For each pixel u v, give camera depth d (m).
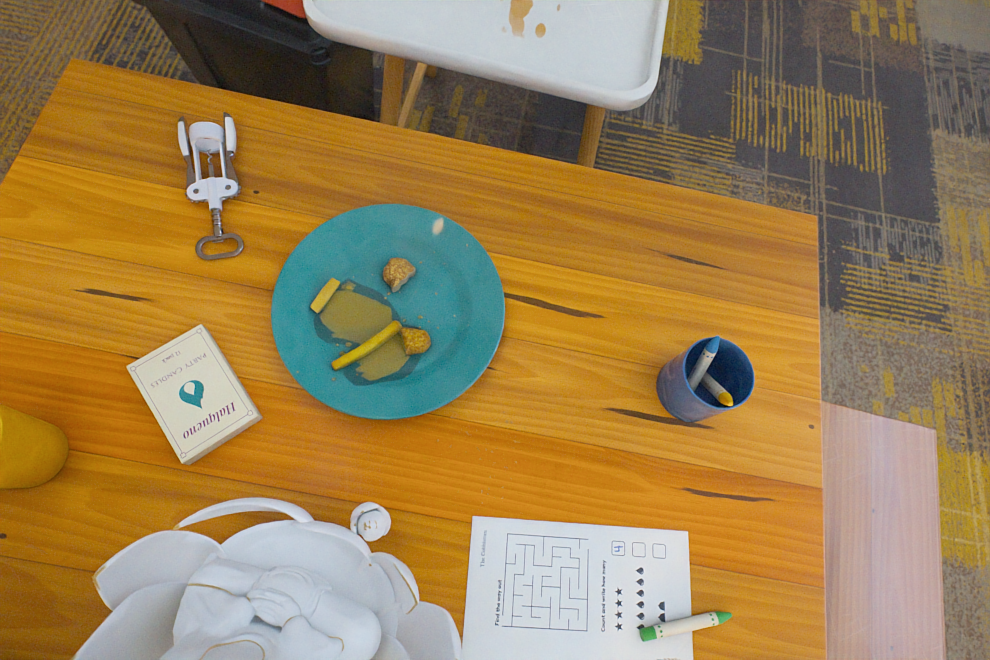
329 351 0.541
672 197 0.652
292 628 0.361
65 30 1.512
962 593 1.276
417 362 0.550
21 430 0.436
